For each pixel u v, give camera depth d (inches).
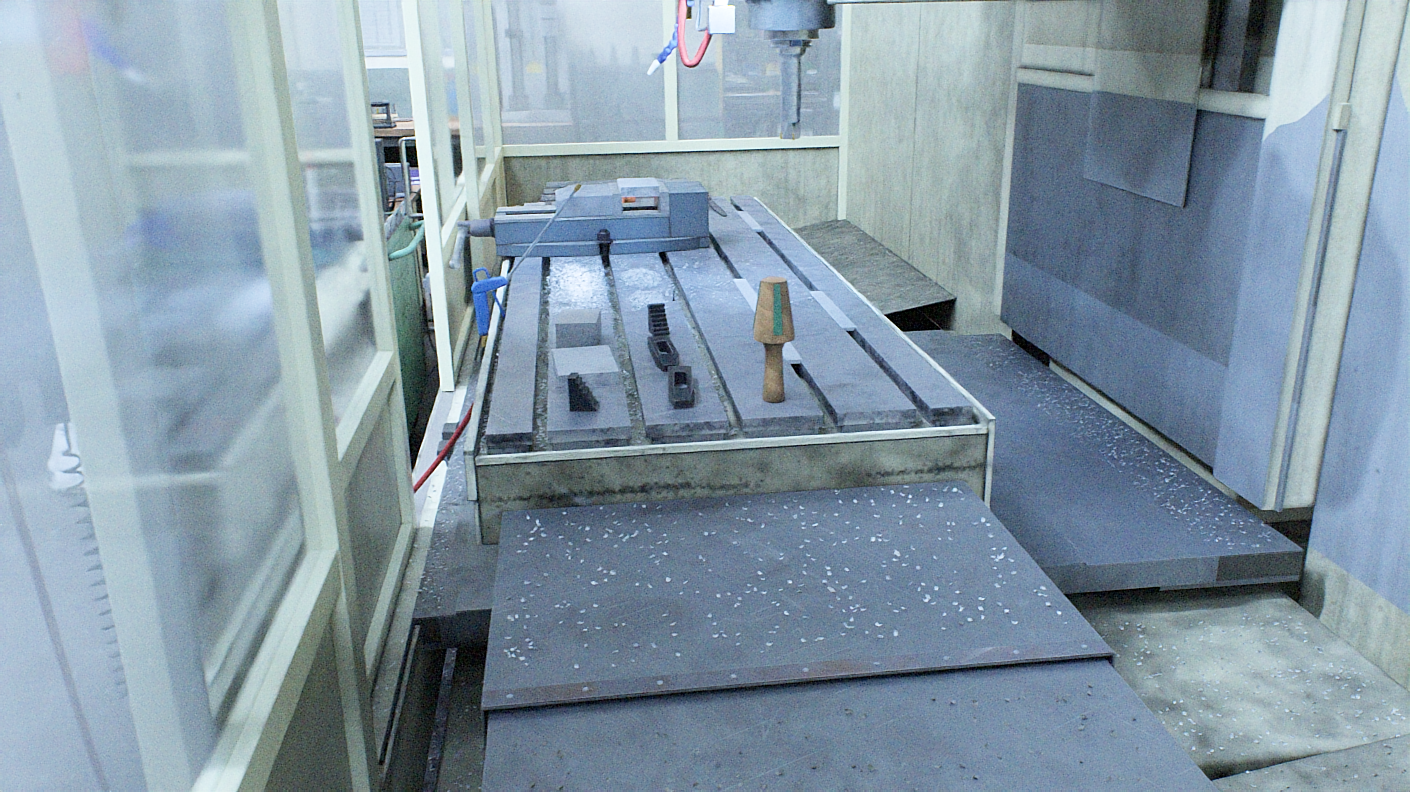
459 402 126.04
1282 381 87.43
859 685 48.96
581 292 97.85
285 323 52.41
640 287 98.56
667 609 54.60
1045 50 128.69
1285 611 88.06
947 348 139.09
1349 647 83.16
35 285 53.30
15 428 67.34
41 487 154.32
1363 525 86.04
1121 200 112.81
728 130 369.62
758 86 361.77
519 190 229.32
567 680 48.97
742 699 48.09
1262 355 89.70
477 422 68.45
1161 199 104.04
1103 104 114.14
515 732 46.16
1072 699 47.82
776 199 236.92
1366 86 80.57
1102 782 42.76
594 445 66.28
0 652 114.59
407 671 74.68
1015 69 138.32
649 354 79.86
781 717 46.83
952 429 67.73
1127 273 112.38
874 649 50.96
